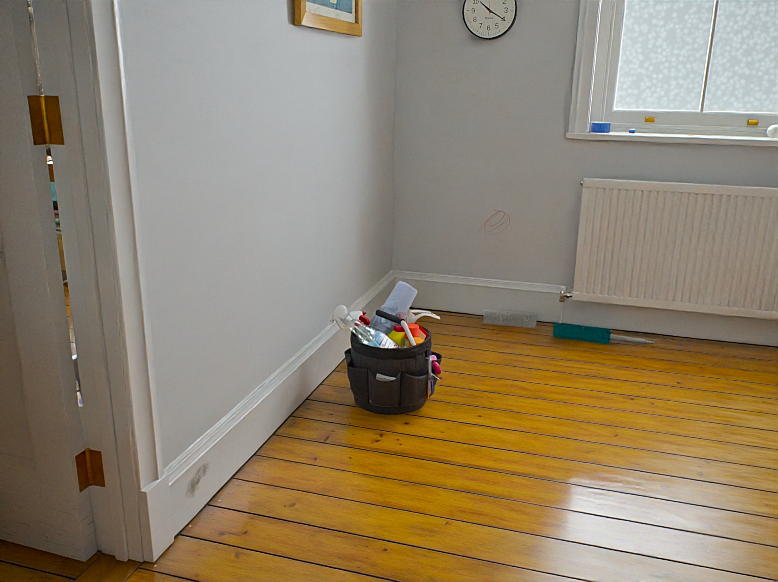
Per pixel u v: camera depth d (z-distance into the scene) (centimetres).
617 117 335.9
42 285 153.0
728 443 238.6
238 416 213.9
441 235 360.1
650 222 321.1
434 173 352.0
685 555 181.5
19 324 158.5
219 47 186.0
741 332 329.4
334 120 271.4
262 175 217.3
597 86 333.1
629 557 180.3
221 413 207.0
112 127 146.3
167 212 170.6
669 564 178.0
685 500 205.5
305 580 170.0
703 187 310.5
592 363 305.0
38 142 145.7
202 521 191.9
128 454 166.5
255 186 213.5
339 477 214.1
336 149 276.5
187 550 180.0
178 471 183.8
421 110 345.0
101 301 156.0
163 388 176.4
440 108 342.1
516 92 330.0
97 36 139.7
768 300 316.8
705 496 207.6
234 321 209.1
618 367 300.8
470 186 348.7
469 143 342.9
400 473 216.9
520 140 335.6
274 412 238.5
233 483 210.0
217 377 202.5
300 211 248.4
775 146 304.2
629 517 196.9
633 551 182.7
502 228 350.1
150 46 158.0
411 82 342.6
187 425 189.2
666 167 320.6
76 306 158.4
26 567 173.5
